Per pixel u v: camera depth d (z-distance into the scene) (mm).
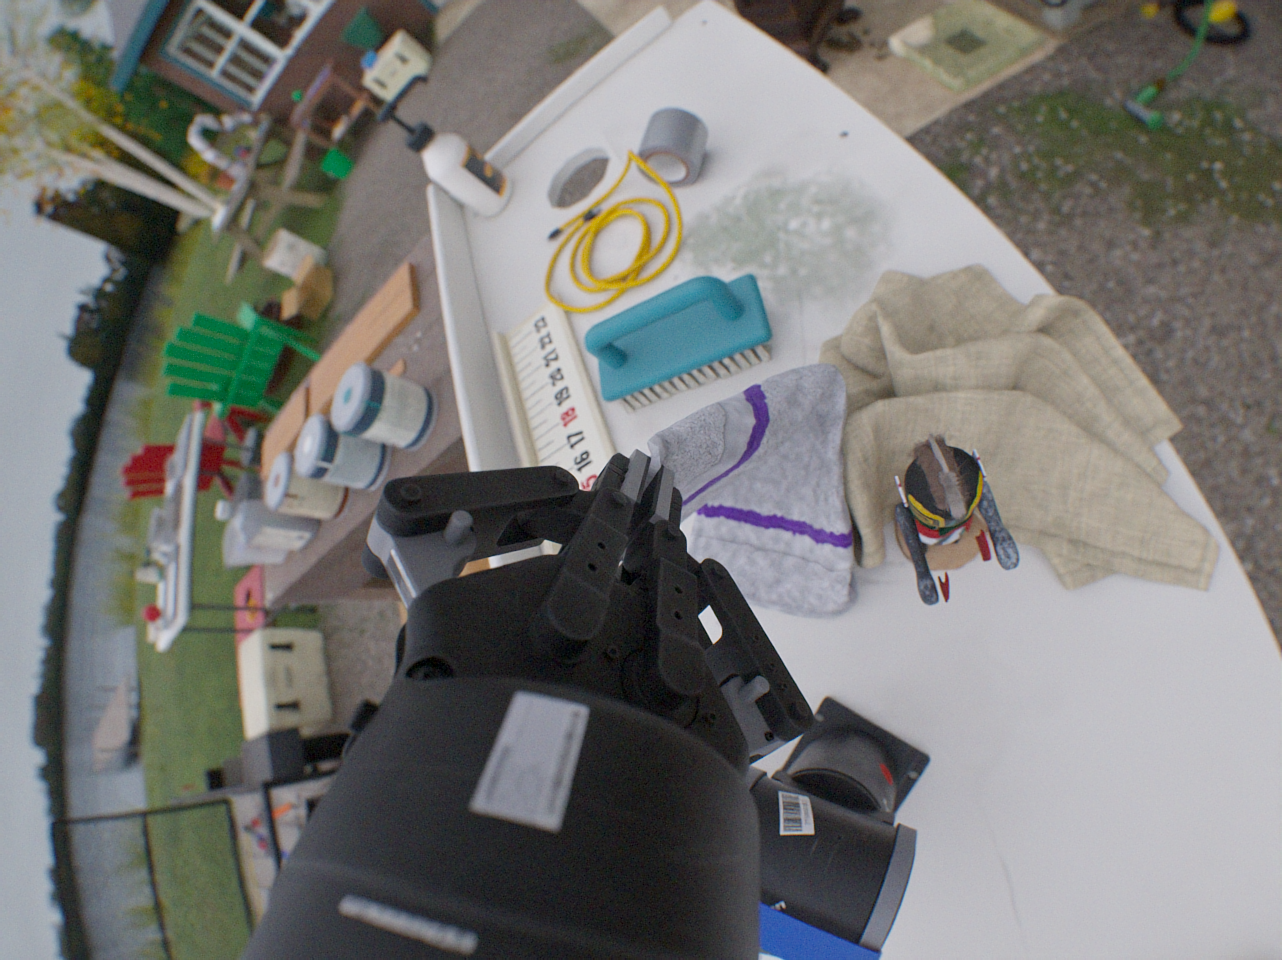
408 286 854
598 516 139
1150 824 185
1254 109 678
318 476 713
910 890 247
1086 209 942
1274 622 609
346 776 58
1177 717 192
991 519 184
